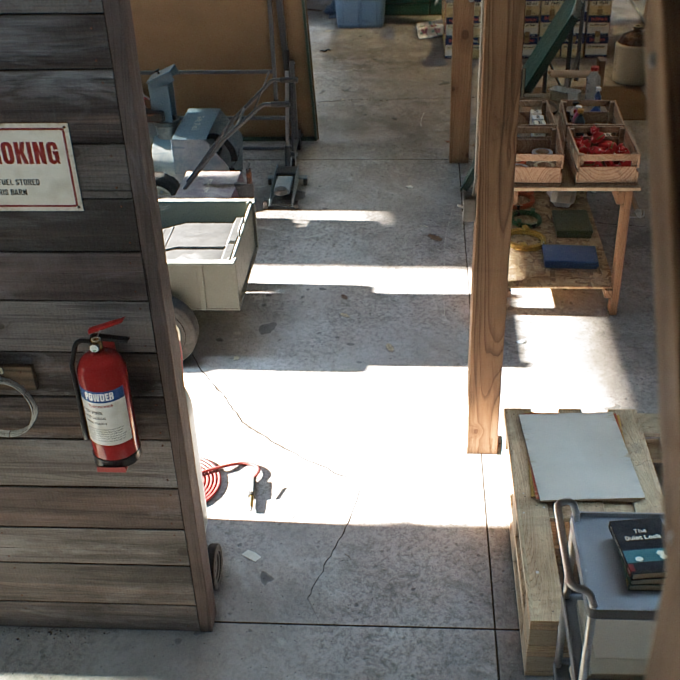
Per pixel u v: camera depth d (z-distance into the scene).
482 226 4.049
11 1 2.587
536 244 5.966
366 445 4.743
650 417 4.426
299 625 3.838
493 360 4.389
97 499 3.493
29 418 3.318
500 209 4.004
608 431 4.277
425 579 4.019
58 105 2.730
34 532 3.595
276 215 6.861
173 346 3.174
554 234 6.138
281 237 6.581
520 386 5.110
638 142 7.778
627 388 5.070
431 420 4.892
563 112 5.673
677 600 0.896
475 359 4.392
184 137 6.748
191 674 3.659
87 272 3.006
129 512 3.517
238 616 3.884
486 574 4.033
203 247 5.484
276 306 5.842
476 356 4.383
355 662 3.685
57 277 3.021
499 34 3.637
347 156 7.699
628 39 8.724
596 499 3.927
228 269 5.114
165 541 3.582
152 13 7.111
